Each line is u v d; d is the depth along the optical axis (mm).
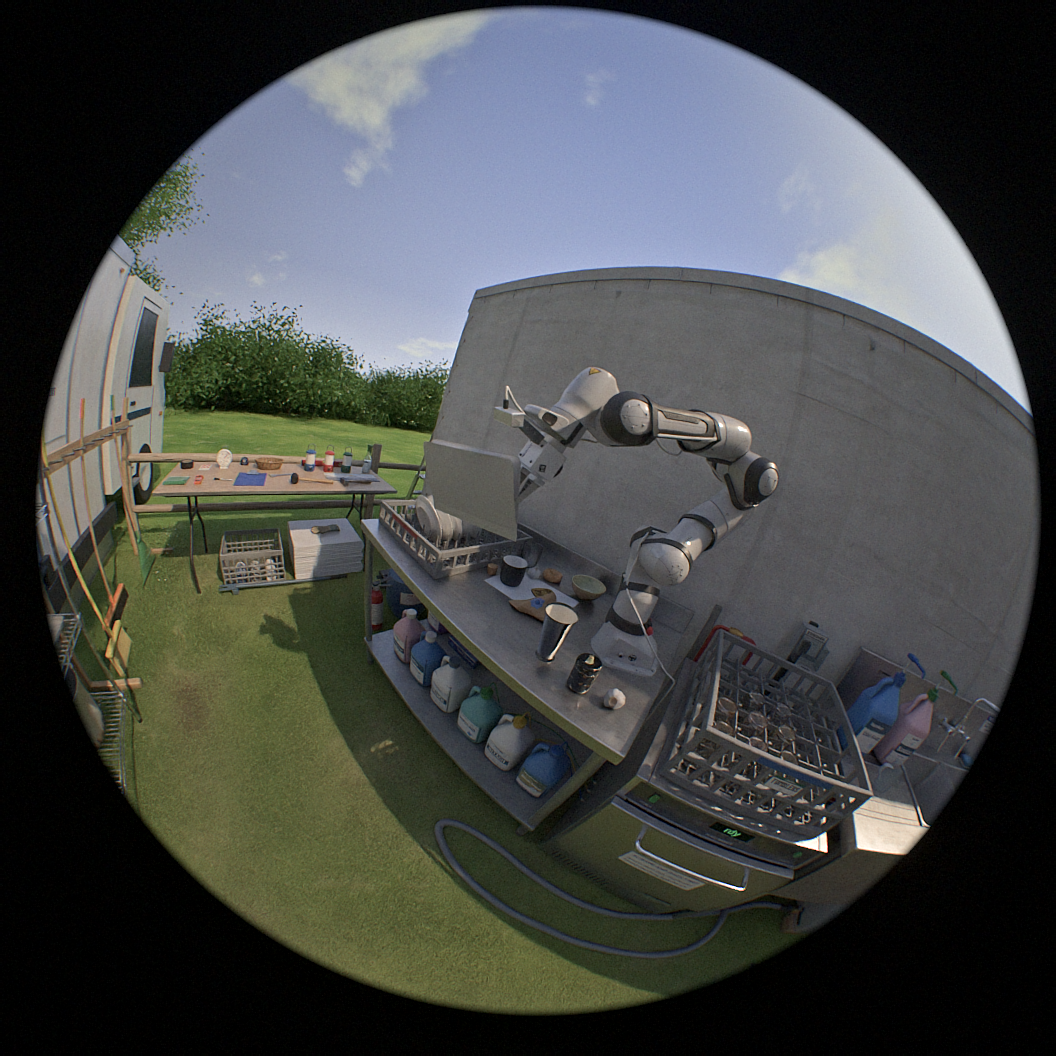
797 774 246
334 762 715
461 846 576
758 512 872
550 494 1433
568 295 1307
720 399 932
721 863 234
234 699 668
